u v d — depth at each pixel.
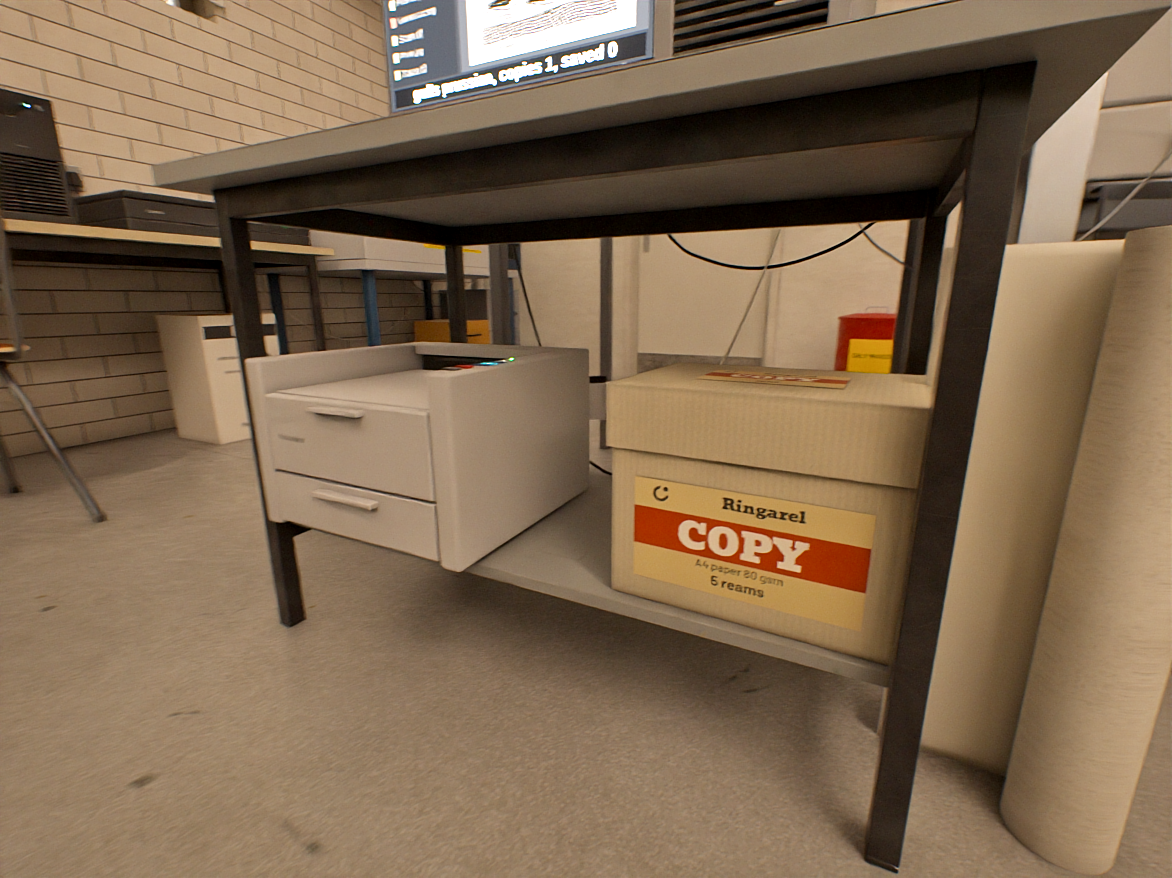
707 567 0.617
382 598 1.050
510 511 0.811
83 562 1.199
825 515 0.542
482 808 0.616
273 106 2.695
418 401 0.754
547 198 0.877
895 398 0.520
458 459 0.693
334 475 0.794
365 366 0.995
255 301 0.841
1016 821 0.580
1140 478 0.459
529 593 1.066
